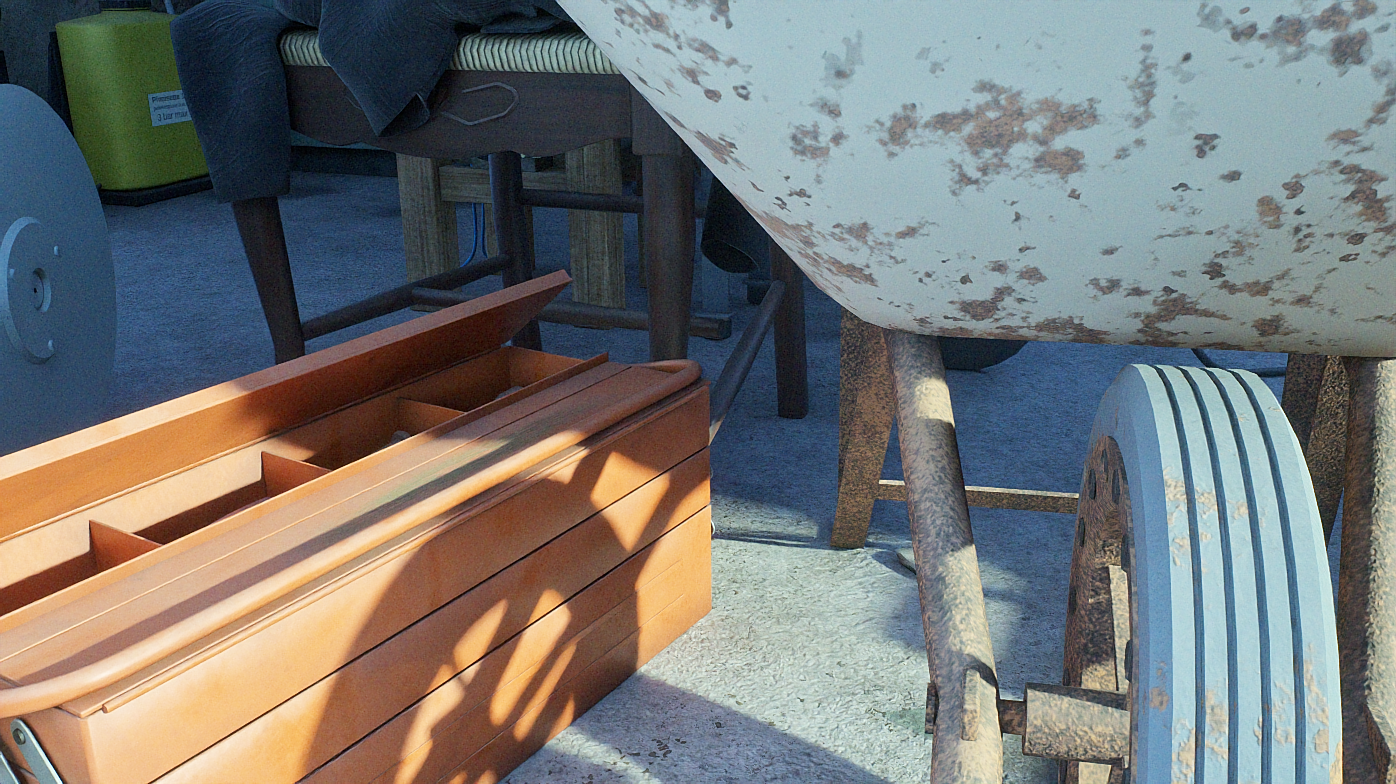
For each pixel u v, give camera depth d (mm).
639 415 902
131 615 635
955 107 497
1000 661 961
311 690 669
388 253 2312
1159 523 463
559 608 851
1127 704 571
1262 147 496
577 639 874
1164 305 636
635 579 928
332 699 683
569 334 1804
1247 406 506
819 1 447
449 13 975
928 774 830
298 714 664
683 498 968
